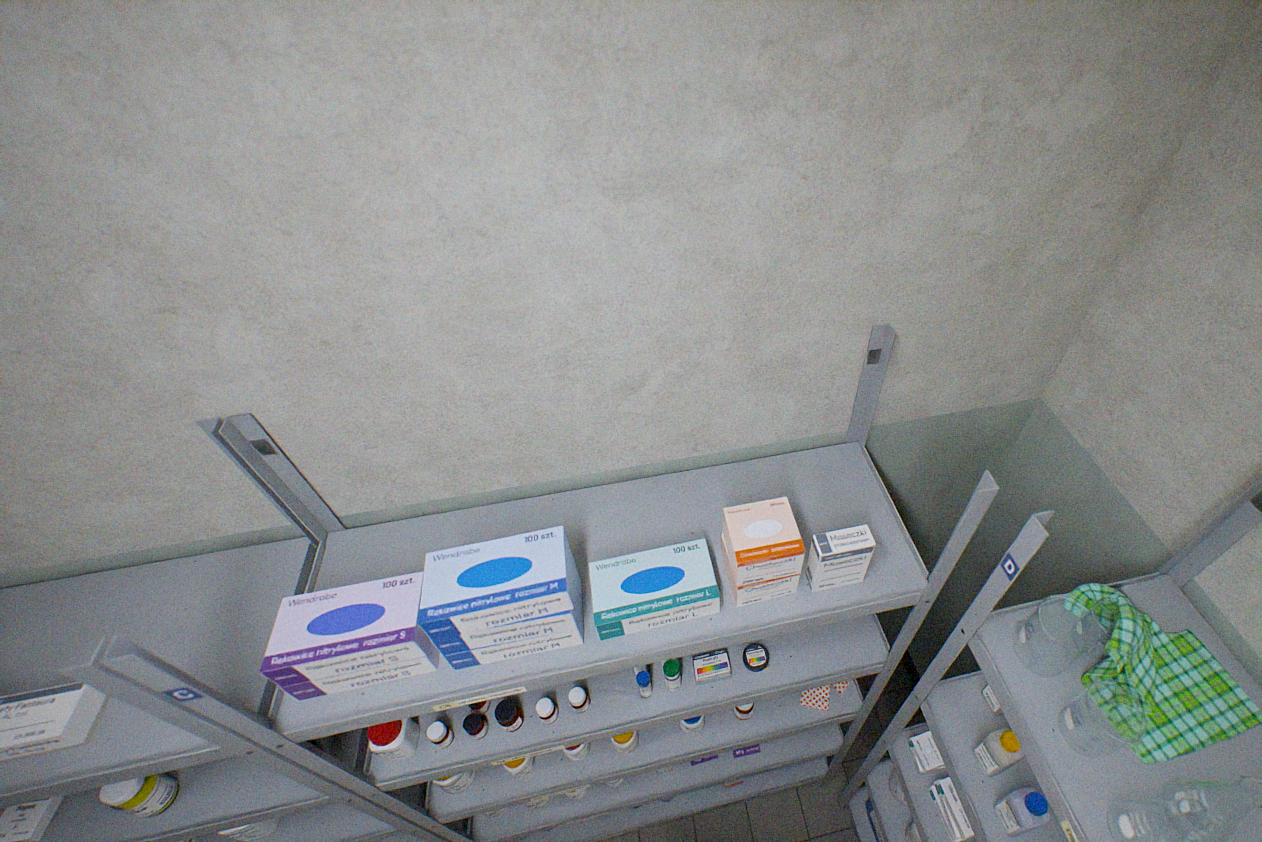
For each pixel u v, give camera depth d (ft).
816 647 4.599
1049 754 3.056
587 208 2.815
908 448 4.866
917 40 2.608
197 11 2.017
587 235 2.912
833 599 3.646
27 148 2.178
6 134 2.136
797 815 7.087
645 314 3.325
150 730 3.104
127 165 2.284
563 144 2.586
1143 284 3.692
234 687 3.258
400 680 3.290
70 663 3.342
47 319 2.624
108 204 2.363
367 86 2.276
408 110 2.364
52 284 2.526
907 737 5.209
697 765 6.064
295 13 2.078
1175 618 3.576
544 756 5.085
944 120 2.902
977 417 4.772
